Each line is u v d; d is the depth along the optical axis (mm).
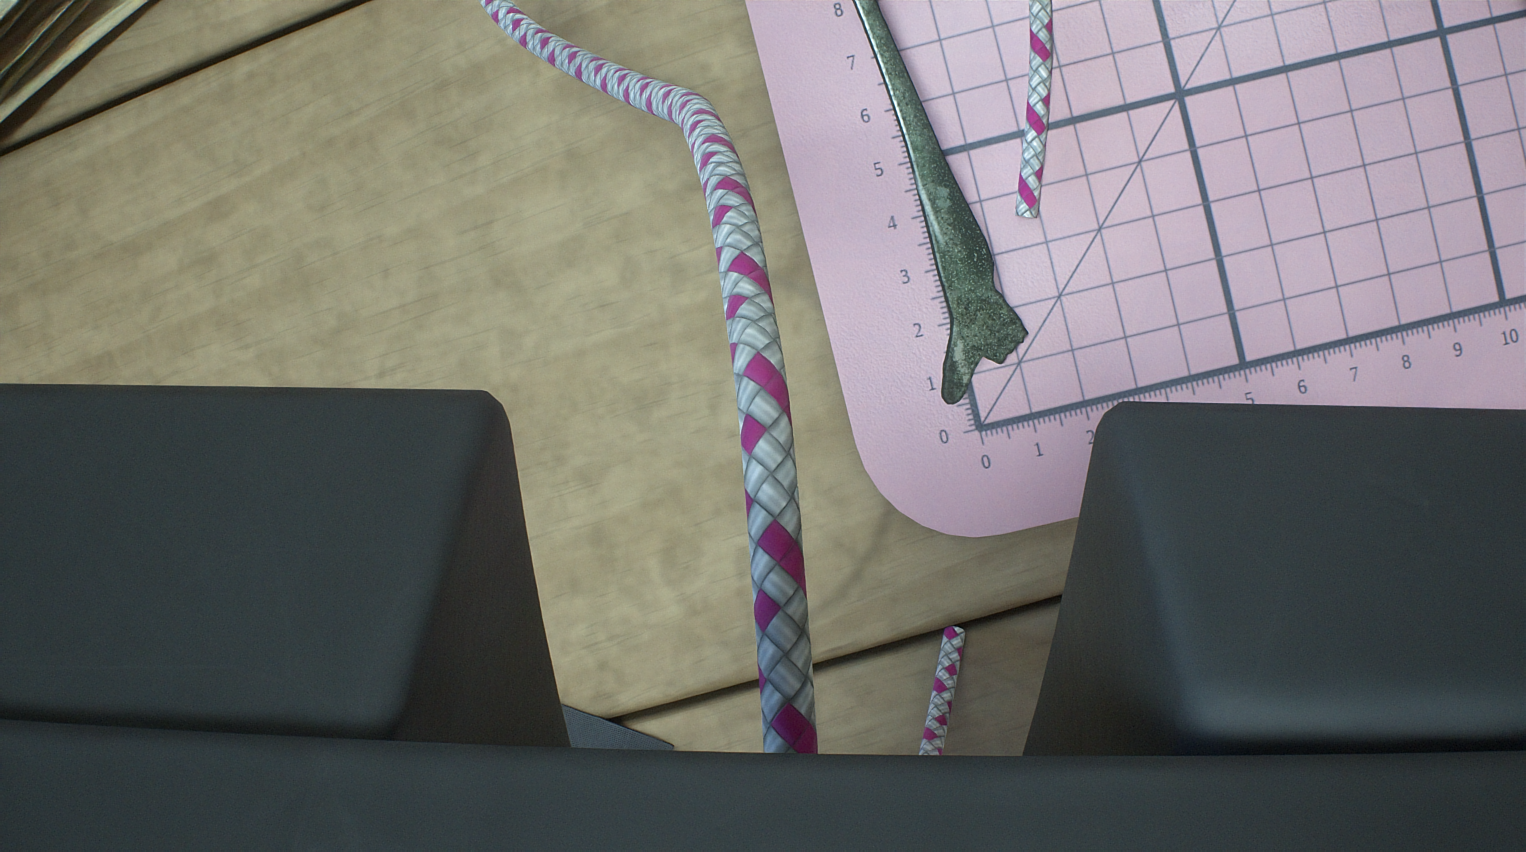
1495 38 315
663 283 350
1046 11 324
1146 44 326
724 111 344
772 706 136
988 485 341
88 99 366
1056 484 339
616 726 362
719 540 355
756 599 138
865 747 355
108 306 370
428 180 355
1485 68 316
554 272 353
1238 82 324
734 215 158
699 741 360
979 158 334
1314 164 323
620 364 353
